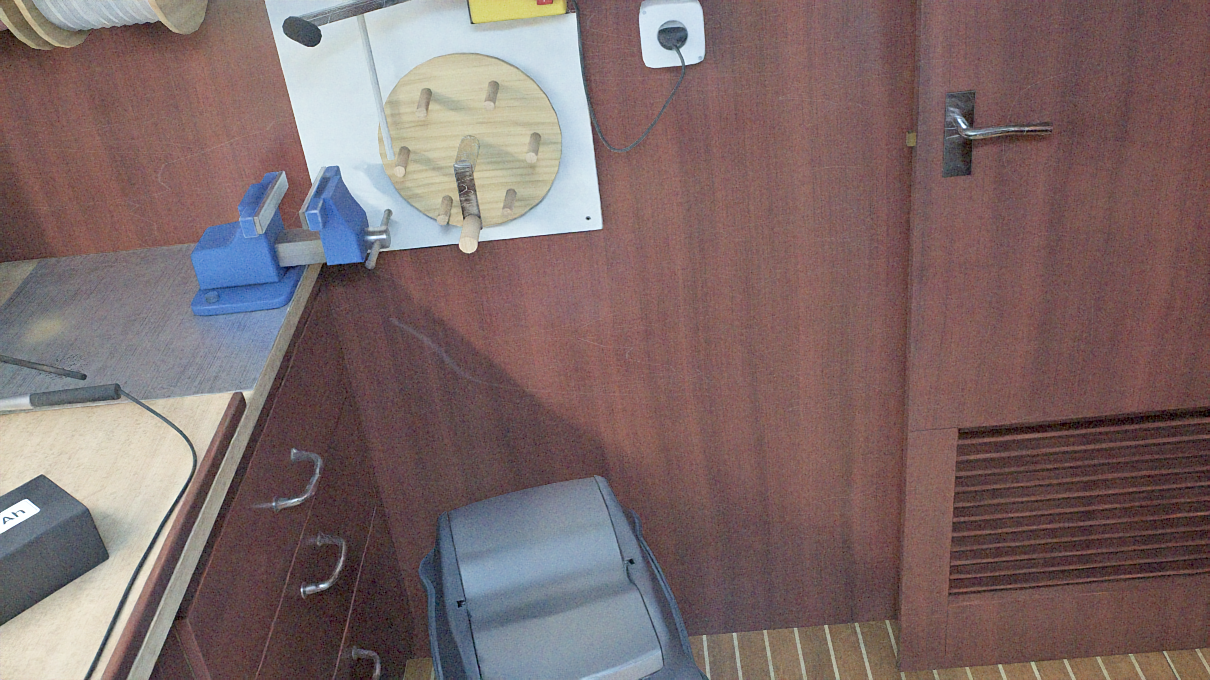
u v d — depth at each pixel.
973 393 1.715
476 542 1.579
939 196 1.550
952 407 1.728
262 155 1.660
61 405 1.376
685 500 1.990
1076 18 1.428
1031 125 1.446
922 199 1.553
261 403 1.379
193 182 1.681
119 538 1.156
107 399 1.277
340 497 1.740
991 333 1.662
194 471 1.233
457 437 1.919
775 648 2.110
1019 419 1.740
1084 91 1.476
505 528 1.597
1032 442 1.930
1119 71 1.463
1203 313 1.646
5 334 1.542
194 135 1.644
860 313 1.800
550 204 1.687
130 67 1.593
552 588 1.544
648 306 1.792
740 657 2.102
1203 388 1.712
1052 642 1.981
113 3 1.329
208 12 1.554
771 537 2.034
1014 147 1.515
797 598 2.109
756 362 1.846
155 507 1.193
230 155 1.660
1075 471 1.962
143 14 1.359
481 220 1.569
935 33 1.437
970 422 1.742
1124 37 1.440
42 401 1.277
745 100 1.621
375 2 1.397
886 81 1.608
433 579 1.648
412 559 2.056
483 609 1.526
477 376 1.857
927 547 1.869
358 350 1.831
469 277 1.764
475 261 1.750
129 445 1.293
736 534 2.030
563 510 1.616
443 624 1.522
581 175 1.664
